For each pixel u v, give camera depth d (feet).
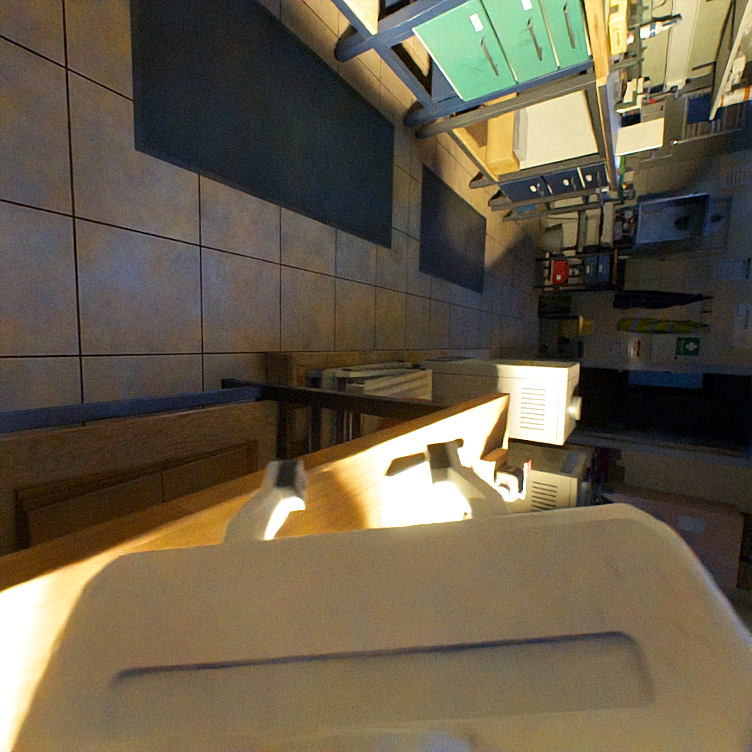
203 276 3.608
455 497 0.563
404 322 6.792
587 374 25.401
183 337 3.489
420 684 0.332
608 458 15.204
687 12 6.077
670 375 22.985
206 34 3.458
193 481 2.864
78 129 2.745
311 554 0.434
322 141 4.774
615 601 0.353
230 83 3.689
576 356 15.151
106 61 2.855
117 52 2.909
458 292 8.727
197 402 2.992
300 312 4.679
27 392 2.614
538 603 0.361
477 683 0.327
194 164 3.449
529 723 0.295
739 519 12.463
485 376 5.453
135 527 0.650
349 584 0.401
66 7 2.642
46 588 0.527
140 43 3.026
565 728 0.286
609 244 13.669
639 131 6.995
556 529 0.414
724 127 12.710
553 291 16.169
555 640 0.343
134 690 0.361
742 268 13.026
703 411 22.218
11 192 2.479
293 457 4.179
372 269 5.871
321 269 4.934
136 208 3.094
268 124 4.080
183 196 3.401
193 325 3.560
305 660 0.360
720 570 12.809
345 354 4.688
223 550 0.457
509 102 5.762
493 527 0.428
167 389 3.402
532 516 0.433
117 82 2.923
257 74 3.925
